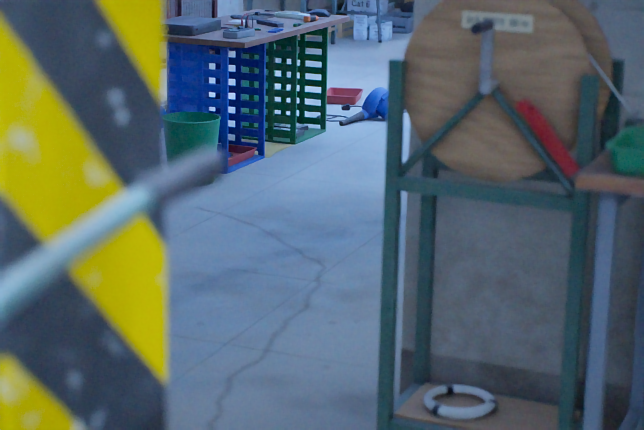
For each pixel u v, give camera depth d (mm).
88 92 1258
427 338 3256
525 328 3188
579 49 2746
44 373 1248
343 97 7380
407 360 3331
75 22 1225
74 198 1258
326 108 6649
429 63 2880
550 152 2765
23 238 1192
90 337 1313
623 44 2948
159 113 1381
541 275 3142
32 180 1194
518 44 2794
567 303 2836
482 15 2810
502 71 2820
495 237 3166
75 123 1244
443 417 3077
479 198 2861
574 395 2887
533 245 3134
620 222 3039
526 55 2792
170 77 5781
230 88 6059
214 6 8953
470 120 2872
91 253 1296
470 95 2860
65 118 1229
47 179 1215
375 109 6969
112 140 1306
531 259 3143
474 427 3027
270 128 6397
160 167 1396
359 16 9929
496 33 2807
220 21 5915
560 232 3101
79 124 1251
